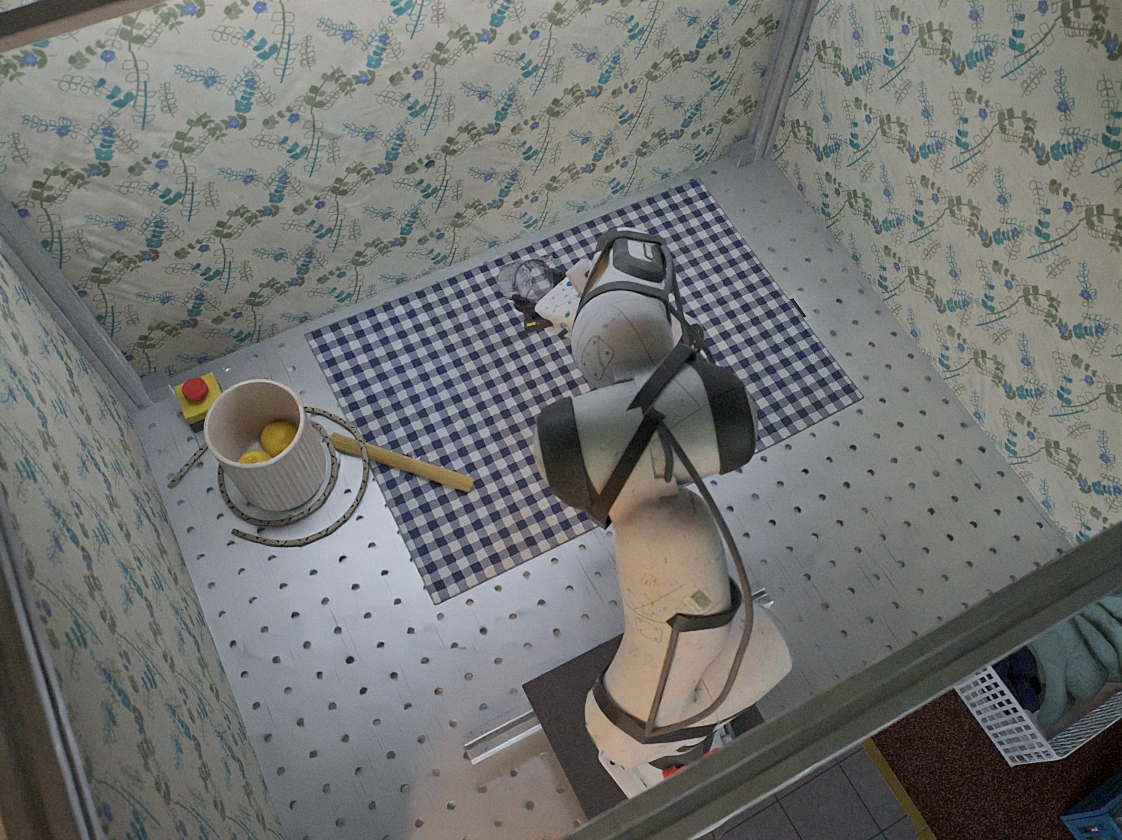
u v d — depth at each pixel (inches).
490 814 54.78
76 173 49.09
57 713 25.85
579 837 24.02
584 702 55.92
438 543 61.76
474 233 69.41
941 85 56.73
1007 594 27.16
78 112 46.28
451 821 54.55
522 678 58.21
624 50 61.01
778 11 65.01
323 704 57.16
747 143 75.57
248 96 50.26
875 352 69.16
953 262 62.26
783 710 58.33
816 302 70.89
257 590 60.06
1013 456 64.80
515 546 61.84
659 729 39.43
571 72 60.38
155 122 48.84
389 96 54.89
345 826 54.25
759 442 65.67
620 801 53.60
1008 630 26.70
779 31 66.31
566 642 59.26
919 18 56.10
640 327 37.67
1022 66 50.81
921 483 64.74
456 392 66.61
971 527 63.46
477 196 66.10
